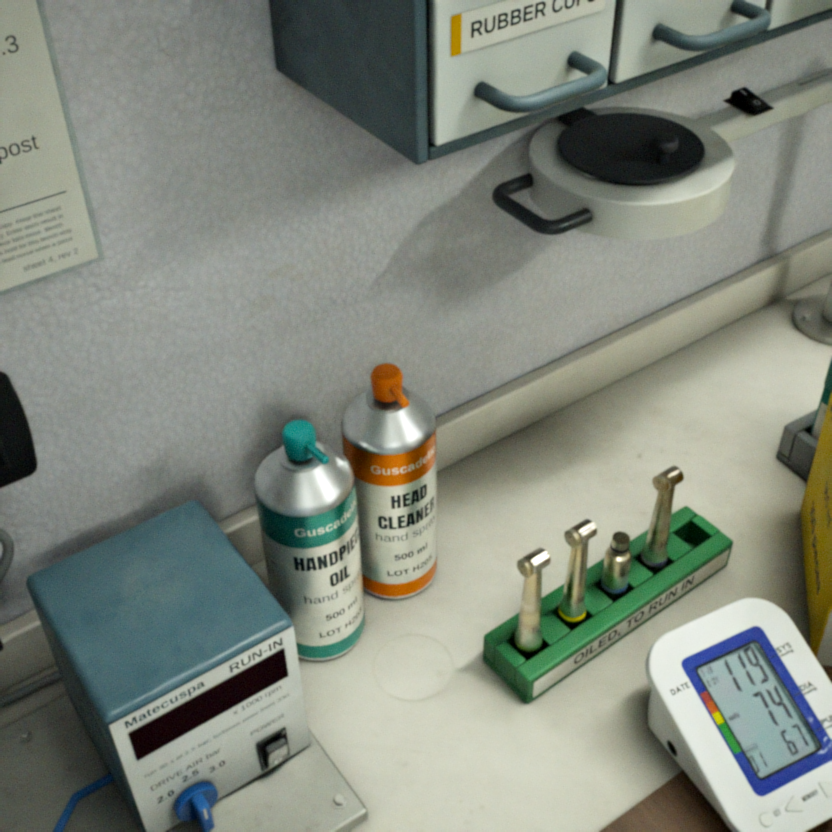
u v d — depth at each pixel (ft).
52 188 2.005
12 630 2.498
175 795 2.197
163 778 2.142
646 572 2.681
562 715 2.494
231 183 2.242
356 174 2.420
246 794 2.316
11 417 2.202
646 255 3.216
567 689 2.546
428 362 2.905
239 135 2.192
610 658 2.610
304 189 2.359
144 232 2.185
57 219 2.044
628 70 2.008
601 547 2.876
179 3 1.971
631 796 2.340
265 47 2.120
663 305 3.411
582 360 3.218
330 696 2.543
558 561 2.842
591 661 2.604
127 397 2.383
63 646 2.088
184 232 2.240
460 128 1.845
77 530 2.506
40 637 2.542
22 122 1.907
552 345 3.186
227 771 2.259
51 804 2.307
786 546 2.868
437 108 1.793
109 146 2.042
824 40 3.156
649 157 2.477
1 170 1.931
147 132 2.071
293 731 2.323
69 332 2.209
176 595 2.167
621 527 2.929
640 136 2.555
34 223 2.022
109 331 2.264
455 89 1.793
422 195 2.569
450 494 3.033
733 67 2.982
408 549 2.634
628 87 2.047
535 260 2.935
